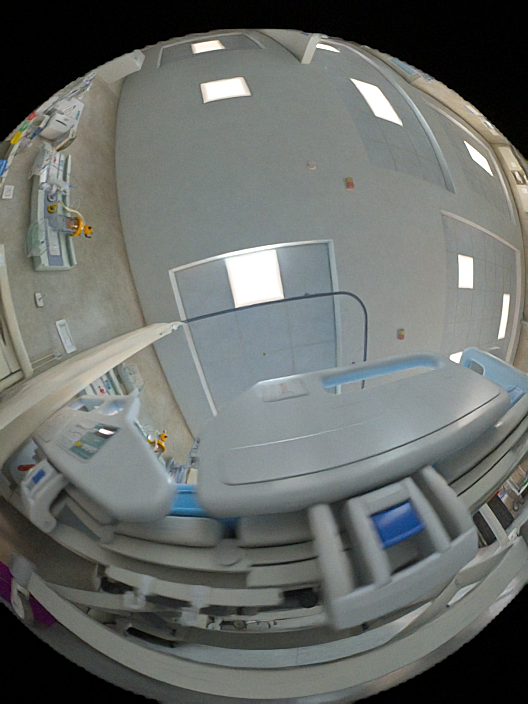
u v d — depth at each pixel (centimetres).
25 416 32.4
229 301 196.4
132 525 21.3
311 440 25.8
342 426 27.1
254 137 103.2
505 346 225.2
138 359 166.3
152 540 20.4
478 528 62.0
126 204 126.9
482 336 215.7
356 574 13.1
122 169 104.5
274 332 213.1
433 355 39.9
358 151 104.2
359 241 155.3
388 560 11.7
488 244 134.8
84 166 61.4
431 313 187.5
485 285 171.3
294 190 133.7
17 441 27.1
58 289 75.7
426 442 19.1
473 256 153.4
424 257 156.2
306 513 21.5
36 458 39.1
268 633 26.5
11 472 28.6
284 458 23.9
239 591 14.1
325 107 73.4
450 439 17.7
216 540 20.5
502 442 17.4
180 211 139.1
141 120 70.4
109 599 15.3
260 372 234.4
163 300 177.8
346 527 17.4
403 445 20.2
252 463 24.1
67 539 19.2
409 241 149.7
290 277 186.9
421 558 10.1
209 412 240.5
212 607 16.3
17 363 29.7
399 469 18.0
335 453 22.6
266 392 41.4
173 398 226.0
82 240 89.9
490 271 157.6
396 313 189.1
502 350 230.0
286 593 39.6
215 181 127.3
